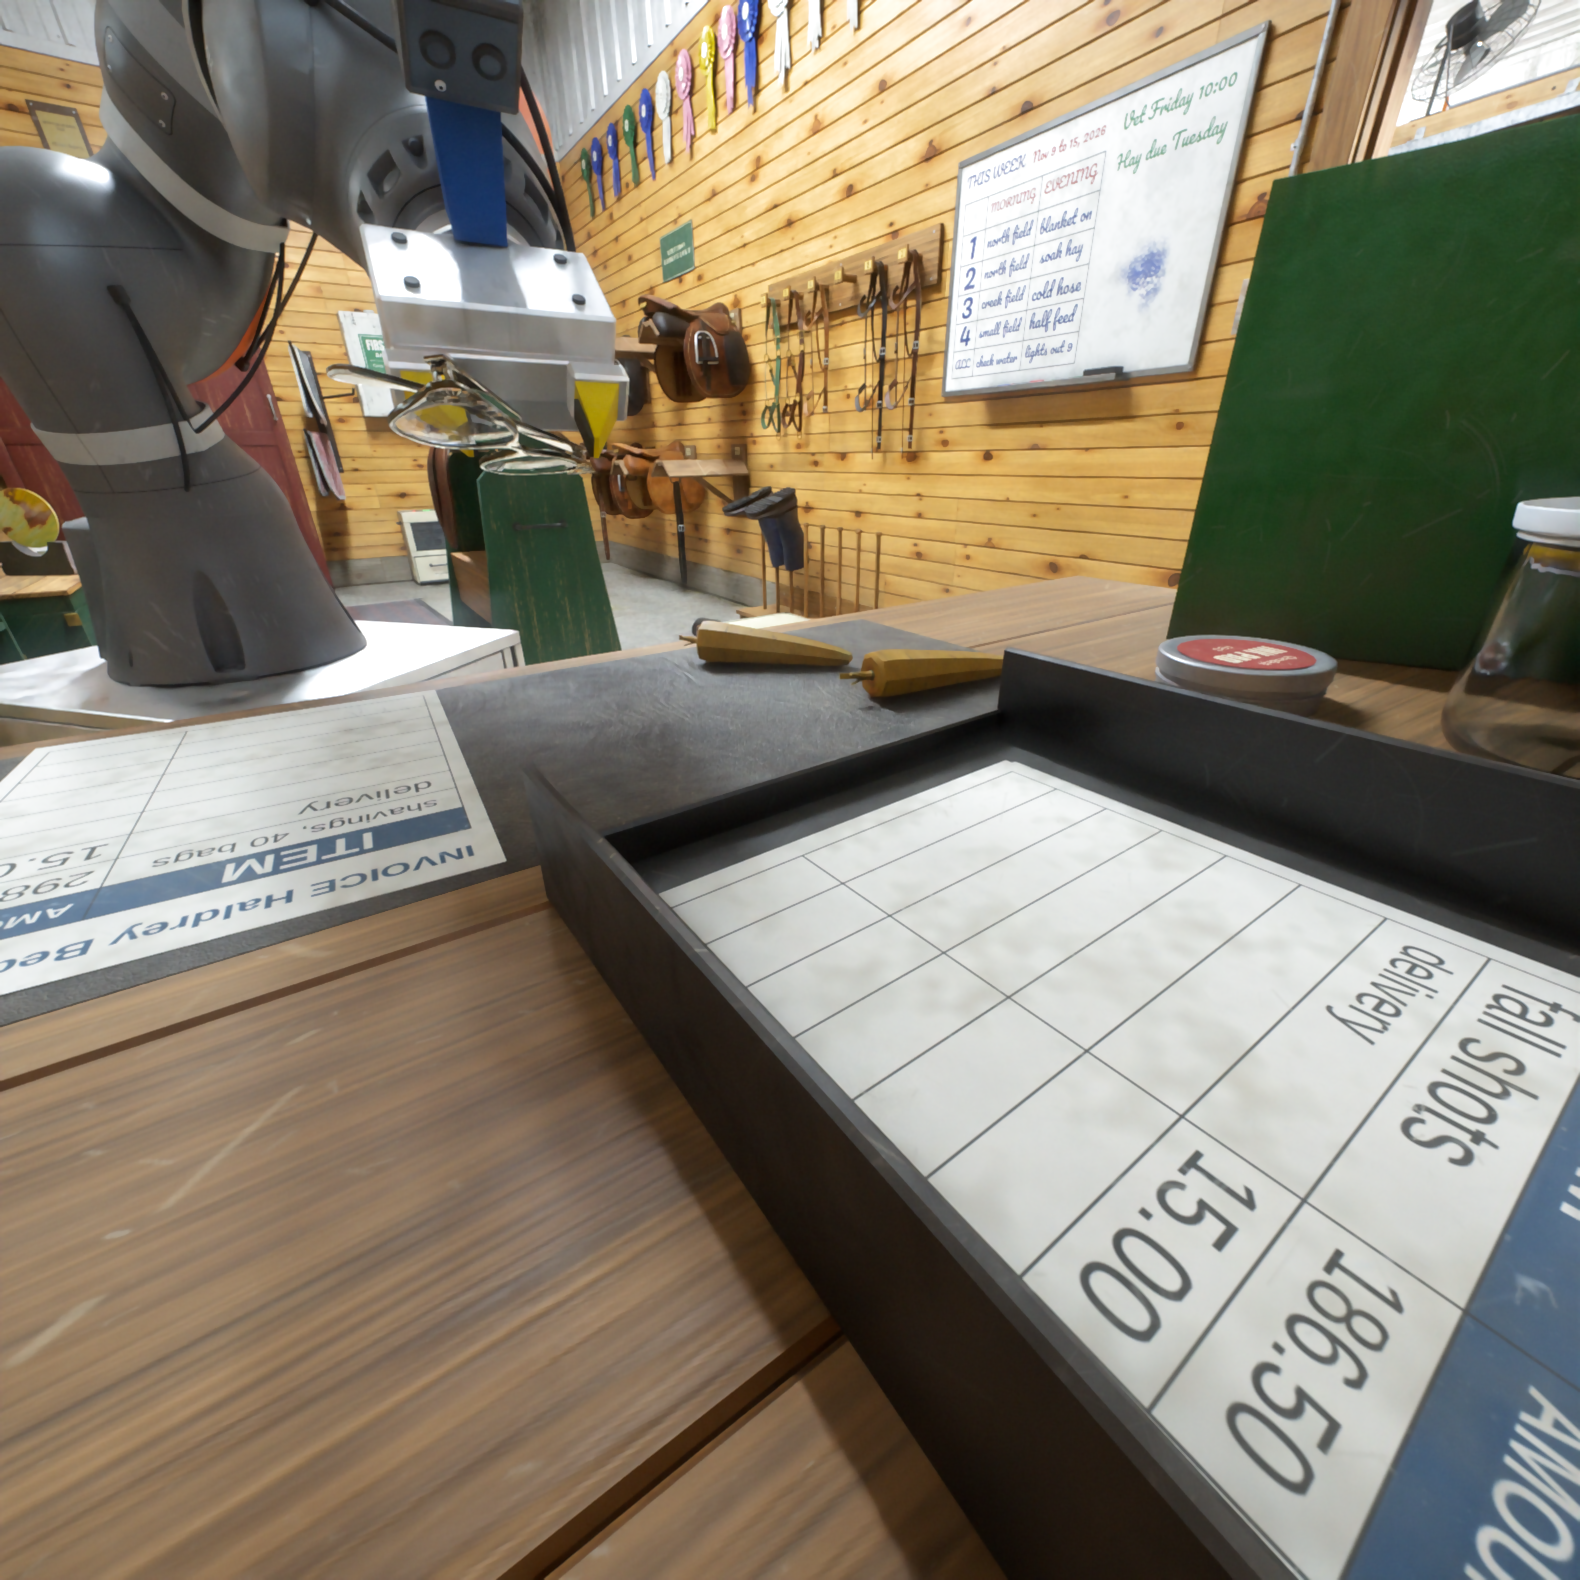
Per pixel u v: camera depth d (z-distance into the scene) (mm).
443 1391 127
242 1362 132
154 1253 150
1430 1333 127
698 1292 140
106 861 293
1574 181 397
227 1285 144
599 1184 161
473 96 289
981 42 2327
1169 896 246
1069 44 2107
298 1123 178
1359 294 456
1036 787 325
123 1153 172
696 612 4354
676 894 252
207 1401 127
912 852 275
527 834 308
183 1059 197
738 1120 150
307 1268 146
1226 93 1816
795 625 667
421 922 252
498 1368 130
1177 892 248
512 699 478
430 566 5341
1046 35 2155
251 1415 125
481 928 250
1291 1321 128
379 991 220
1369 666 510
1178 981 207
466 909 258
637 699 473
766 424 3832
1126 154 2035
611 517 6088
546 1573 110
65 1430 124
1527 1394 119
